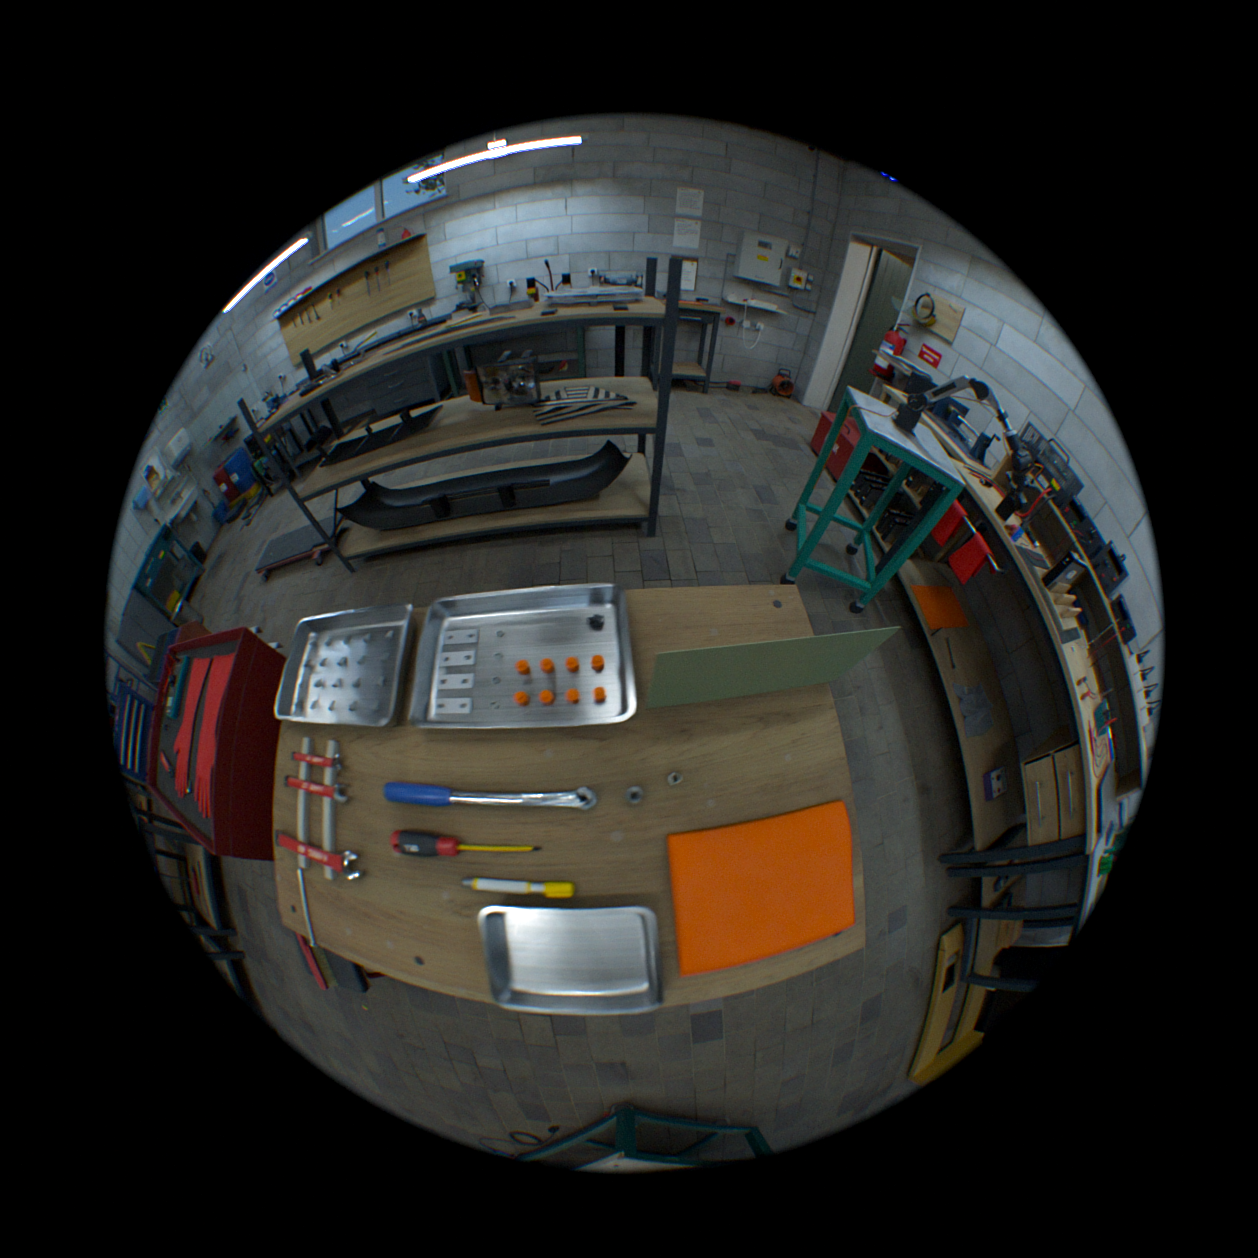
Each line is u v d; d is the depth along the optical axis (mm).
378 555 1598
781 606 528
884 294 1325
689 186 862
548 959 290
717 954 296
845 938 293
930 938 739
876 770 1151
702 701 453
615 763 414
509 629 492
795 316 1982
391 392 1835
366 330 1546
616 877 349
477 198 743
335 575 1540
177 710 283
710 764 416
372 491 1453
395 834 323
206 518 1702
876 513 1384
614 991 272
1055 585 497
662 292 1797
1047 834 399
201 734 283
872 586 1309
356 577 1527
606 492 1588
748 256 1424
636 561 1581
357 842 331
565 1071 547
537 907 325
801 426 2396
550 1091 465
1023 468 474
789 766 414
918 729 1227
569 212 1089
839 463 1896
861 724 1246
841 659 387
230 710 314
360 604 1448
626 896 338
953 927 702
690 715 445
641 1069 571
